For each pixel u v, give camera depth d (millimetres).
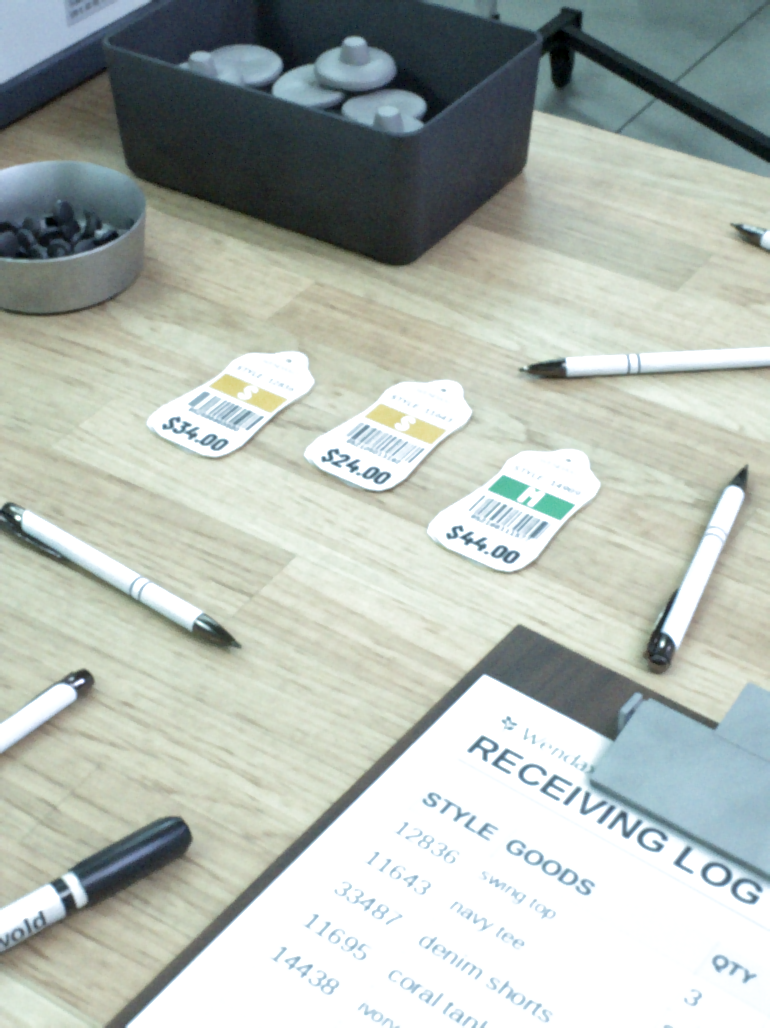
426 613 739
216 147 961
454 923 615
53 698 691
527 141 999
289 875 631
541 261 945
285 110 916
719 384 860
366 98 995
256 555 767
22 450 824
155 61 949
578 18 2974
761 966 601
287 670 714
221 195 981
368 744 684
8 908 610
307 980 598
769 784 645
